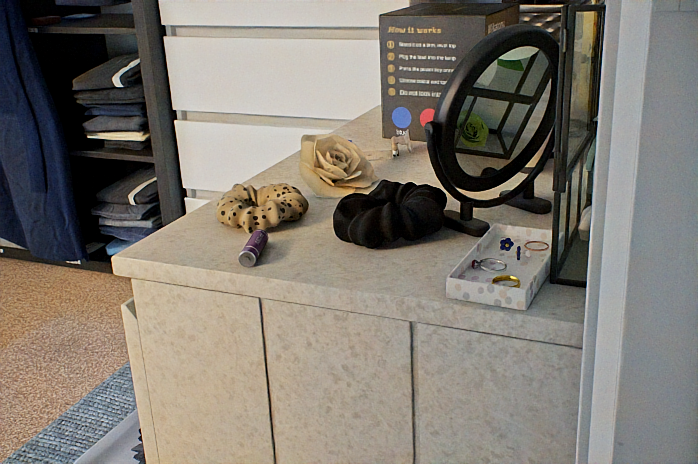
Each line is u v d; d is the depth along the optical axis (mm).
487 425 577
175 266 643
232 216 693
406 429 608
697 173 370
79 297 2302
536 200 719
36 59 2172
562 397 545
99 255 2491
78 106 2489
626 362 416
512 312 540
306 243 674
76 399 1795
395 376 594
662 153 373
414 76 946
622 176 394
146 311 673
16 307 2259
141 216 2332
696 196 373
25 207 2282
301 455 660
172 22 2105
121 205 2389
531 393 553
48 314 2207
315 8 1931
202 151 2212
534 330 536
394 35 940
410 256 638
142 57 2115
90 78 2227
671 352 405
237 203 709
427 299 564
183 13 2082
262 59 2037
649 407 420
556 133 539
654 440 425
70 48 2433
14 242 2383
